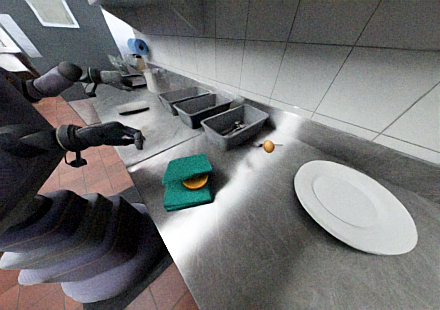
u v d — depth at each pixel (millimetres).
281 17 424
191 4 569
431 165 338
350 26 334
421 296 228
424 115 319
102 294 672
